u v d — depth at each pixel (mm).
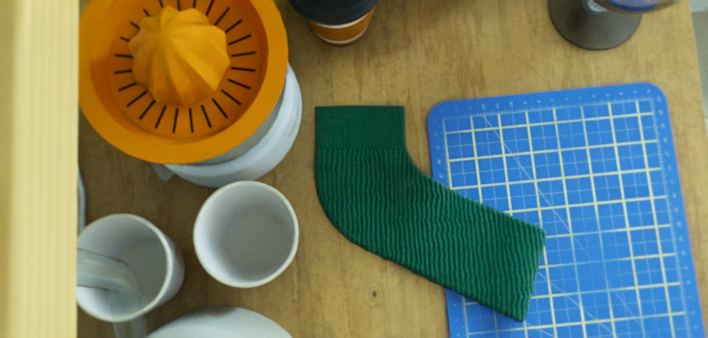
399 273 670
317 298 667
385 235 671
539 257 658
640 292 662
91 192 685
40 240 113
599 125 688
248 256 666
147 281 664
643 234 671
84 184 687
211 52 512
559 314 660
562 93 693
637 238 670
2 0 113
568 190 678
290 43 707
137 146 522
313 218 679
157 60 495
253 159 623
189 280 671
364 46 705
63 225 122
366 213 675
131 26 555
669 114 691
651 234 671
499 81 698
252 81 547
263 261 666
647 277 664
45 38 119
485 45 704
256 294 668
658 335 656
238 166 622
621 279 664
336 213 675
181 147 522
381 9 711
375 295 667
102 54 546
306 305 666
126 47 552
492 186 679
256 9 538
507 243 659
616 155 683
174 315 666
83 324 666
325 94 698
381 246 670
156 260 667
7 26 113
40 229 114
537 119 689
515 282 651
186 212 681
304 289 669
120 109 543
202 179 636
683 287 663
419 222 669
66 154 125
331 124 689
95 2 540
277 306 666
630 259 667
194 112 543
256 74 548
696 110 691
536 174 681
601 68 699
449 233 668
